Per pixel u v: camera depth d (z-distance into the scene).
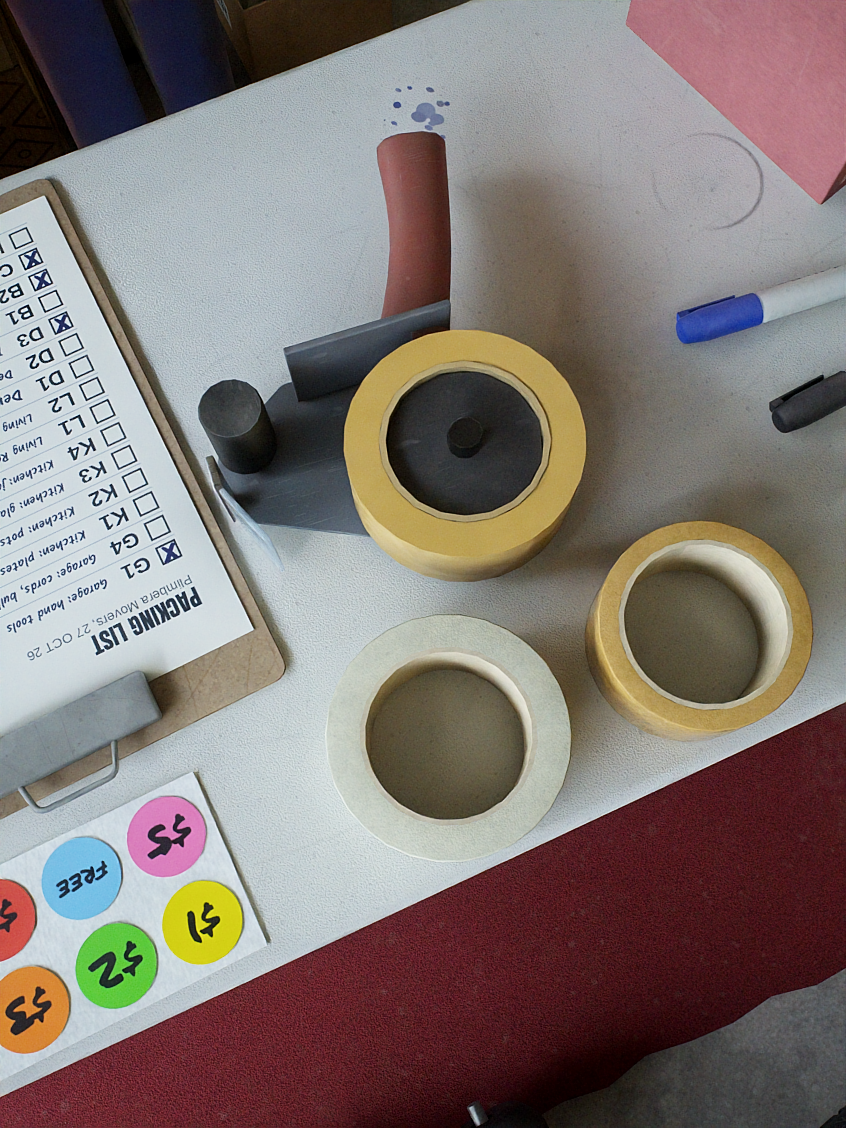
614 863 1.254
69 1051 0.519
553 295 0.616
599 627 0.520
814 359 0.606
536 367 0.545
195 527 0.579
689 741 0.550
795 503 0.585
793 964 1.226
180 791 0.547
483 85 0.651
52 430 0.593
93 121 0.914
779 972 1.224
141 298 0.617
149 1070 1.201
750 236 0.625
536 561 0.578
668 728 0.524
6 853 0.541
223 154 0.640
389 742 0.554
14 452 0.590
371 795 0.501
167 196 0.633
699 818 1.267
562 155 0.639
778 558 0.528
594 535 0.581
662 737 0.552
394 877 0.538
